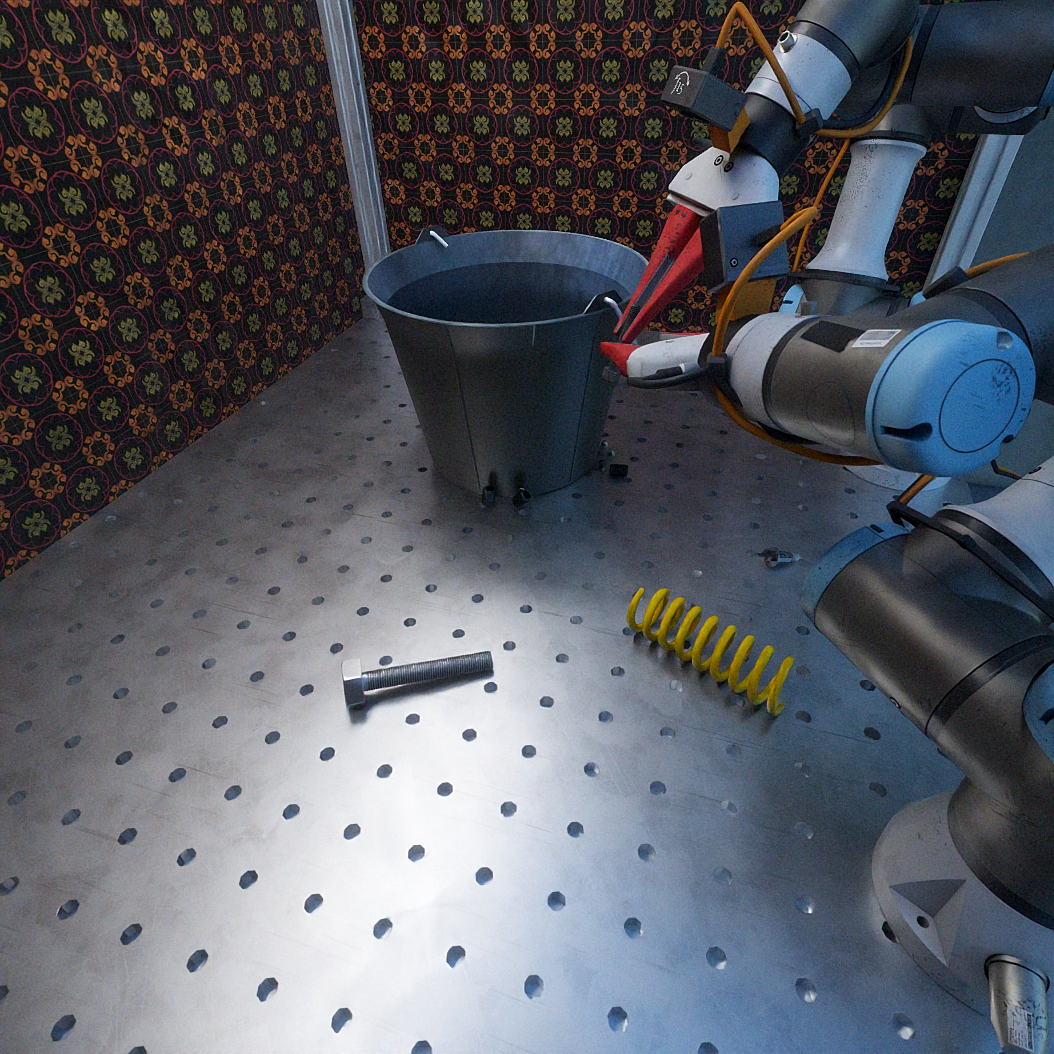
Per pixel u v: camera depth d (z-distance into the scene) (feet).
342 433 3.077
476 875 1.525
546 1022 1.300
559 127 3.428
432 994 1.340
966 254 3.110
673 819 1.602
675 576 2.265
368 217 3.913
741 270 1.246
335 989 1.353
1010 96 1.669
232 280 3.100
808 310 1.130
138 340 2.680
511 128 3.502
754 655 1.988
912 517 1.418
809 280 2.523
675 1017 1.302
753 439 2.942
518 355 2.151
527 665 1.979
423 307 2.793
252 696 1.919
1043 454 7.206
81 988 1.374
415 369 2.358
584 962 1.375
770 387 1.120
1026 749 1.092
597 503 2.602
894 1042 1.270
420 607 2.180
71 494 2.524
